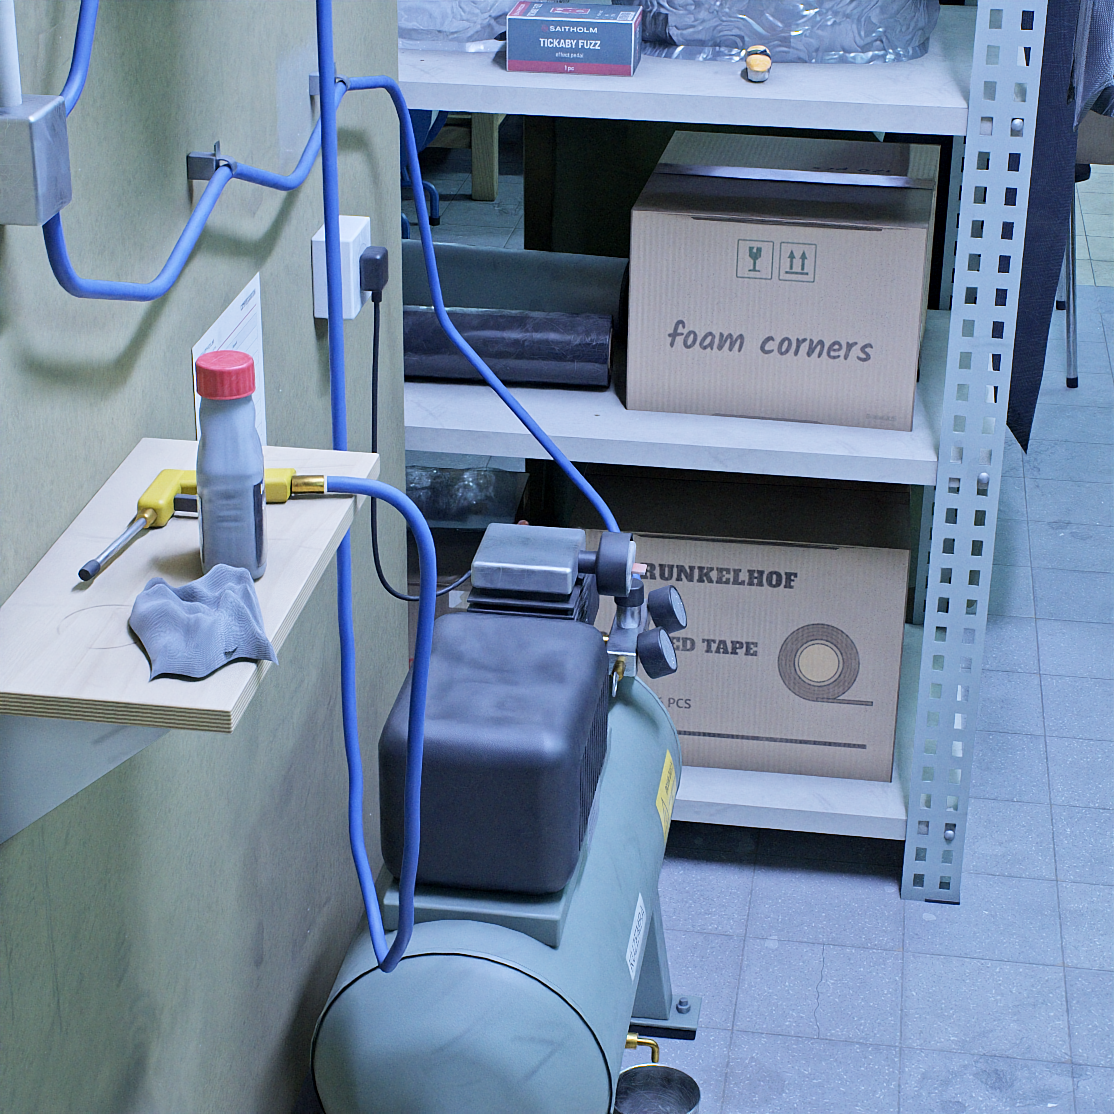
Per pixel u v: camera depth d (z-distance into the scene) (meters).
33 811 1.533
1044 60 3.180
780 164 3.043
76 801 1.732
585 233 3.491
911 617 3.793
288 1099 2.487
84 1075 1.798
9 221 1.453
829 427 2.899
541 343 2.966
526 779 2.124
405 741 2.135
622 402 2.970
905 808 3.037
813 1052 2.759
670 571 3.012
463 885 2.189
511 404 2.728
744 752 3.109
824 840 3.190
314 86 2.259
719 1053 2.755
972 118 2.623
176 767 1.983
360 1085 2.145
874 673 3.033
